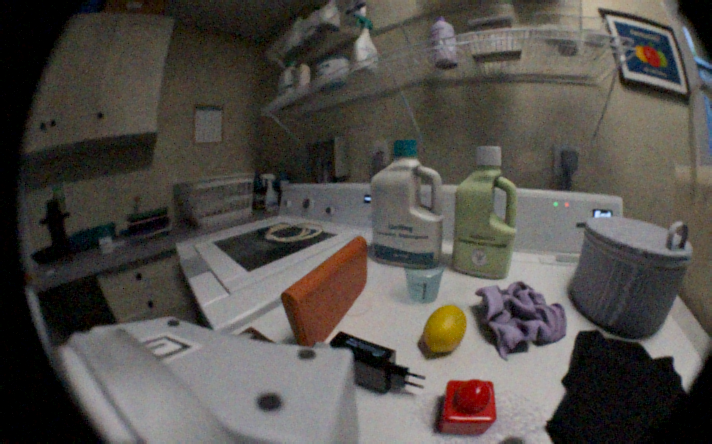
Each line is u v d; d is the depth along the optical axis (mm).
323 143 1103
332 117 1044
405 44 752
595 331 148
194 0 553
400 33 748
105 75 286
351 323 284
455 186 598
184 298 661
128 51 353
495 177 347
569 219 404
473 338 230
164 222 657
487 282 363
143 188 772
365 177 1002
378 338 252
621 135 379
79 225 356
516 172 645
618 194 424
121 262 392
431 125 784
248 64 1288
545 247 430
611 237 170
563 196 421
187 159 1034
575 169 470
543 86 516
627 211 405
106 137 401
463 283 372
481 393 110
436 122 770
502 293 289
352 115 974
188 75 895
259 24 1077
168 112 845
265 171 1512
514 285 284
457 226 406
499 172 351
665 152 255
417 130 780
